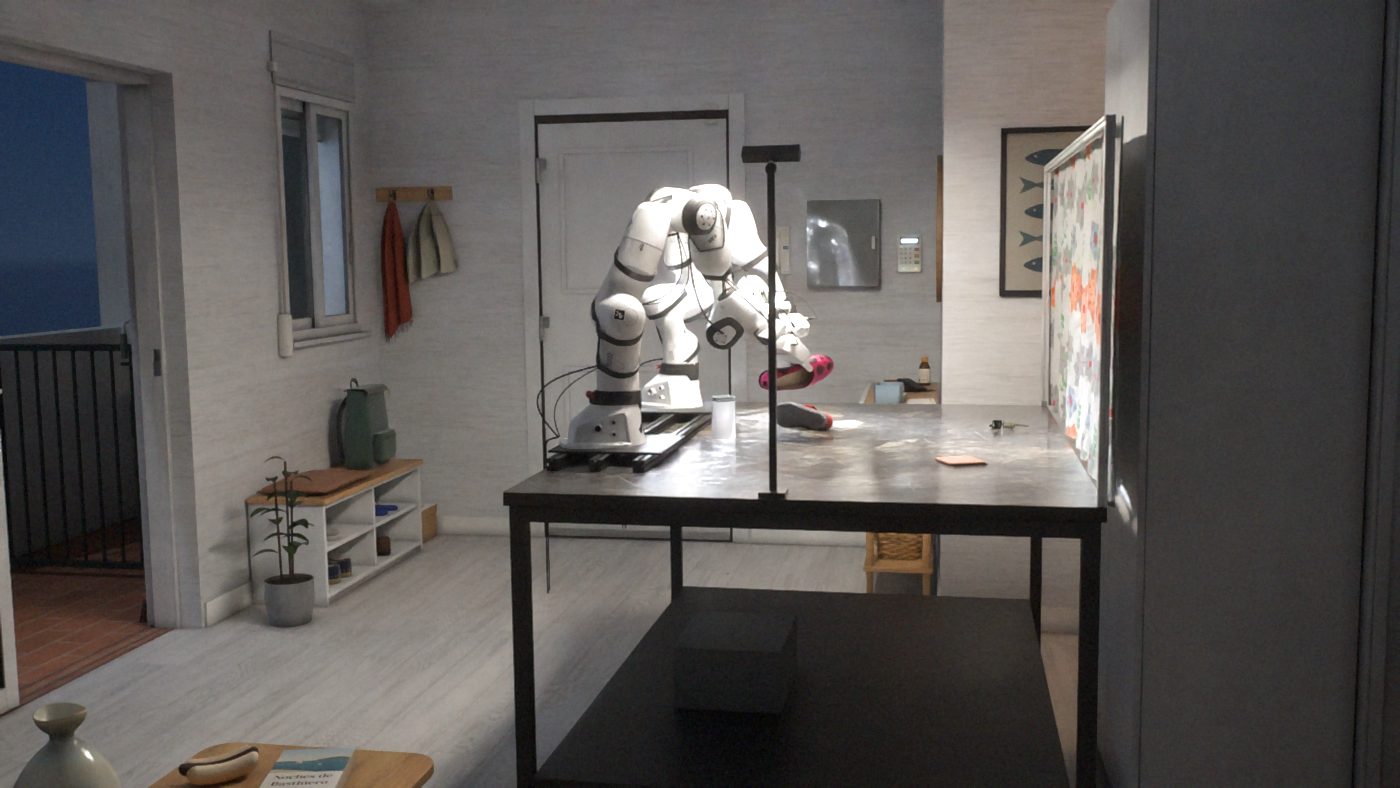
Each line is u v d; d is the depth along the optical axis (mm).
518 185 6301
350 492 5406
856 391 6114
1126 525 3034
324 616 5099
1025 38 4573
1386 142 2674
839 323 6094
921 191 5962
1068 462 3180
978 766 2983
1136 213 2917
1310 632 2836
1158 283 2815
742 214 3905
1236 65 2740
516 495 2873
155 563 4940
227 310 5119
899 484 2914
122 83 4708
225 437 5111
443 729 3878
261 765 2539
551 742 3766
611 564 5884
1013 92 4600
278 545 4978
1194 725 2902
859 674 3634
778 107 6038
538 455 6418
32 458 6266
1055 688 4171
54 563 5758
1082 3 4527
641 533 6376
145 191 4782
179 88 4783
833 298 6087
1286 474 2809
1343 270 2745
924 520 2715
